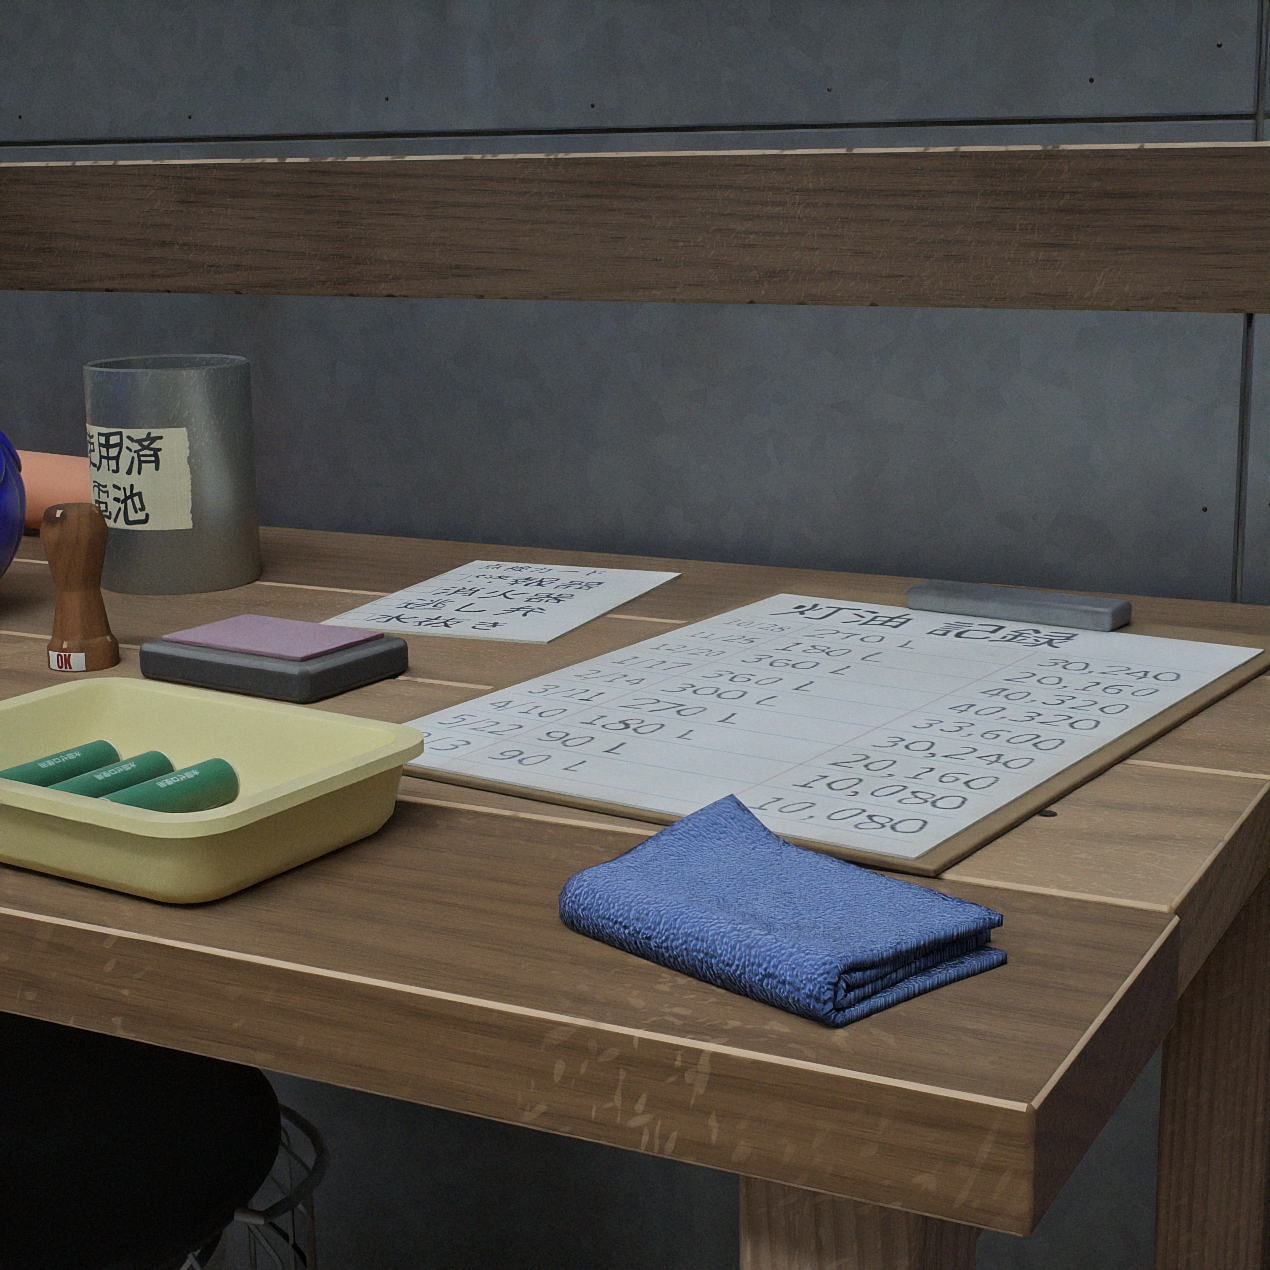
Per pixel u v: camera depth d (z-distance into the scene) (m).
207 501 0.955
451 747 0.691
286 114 1.097
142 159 1.145
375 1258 1.228
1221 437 0.911
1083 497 0.944
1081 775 0.651
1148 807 0.629
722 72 0.982
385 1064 0.511
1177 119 0.899
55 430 1.212
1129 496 0.935
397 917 0.549
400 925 0.543
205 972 0.531
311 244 1.104
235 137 1.122
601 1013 0.485
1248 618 0.875
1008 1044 0.465
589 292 1.035
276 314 1.125
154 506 0.949
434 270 1.073
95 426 0.954
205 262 1.137
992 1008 0.484
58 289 1.189
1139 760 0.677
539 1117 0.493
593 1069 0.483
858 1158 0.456
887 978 0.487
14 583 0.992
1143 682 0.759
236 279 1.130
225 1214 0.908
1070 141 0.915
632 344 1.032
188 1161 0.936
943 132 0.940
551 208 1.035
